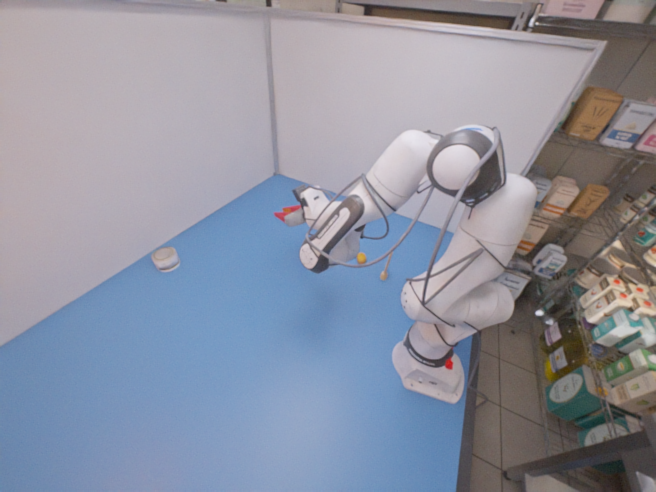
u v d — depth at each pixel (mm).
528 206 422
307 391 735
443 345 639
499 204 428
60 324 825
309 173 1582
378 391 749
